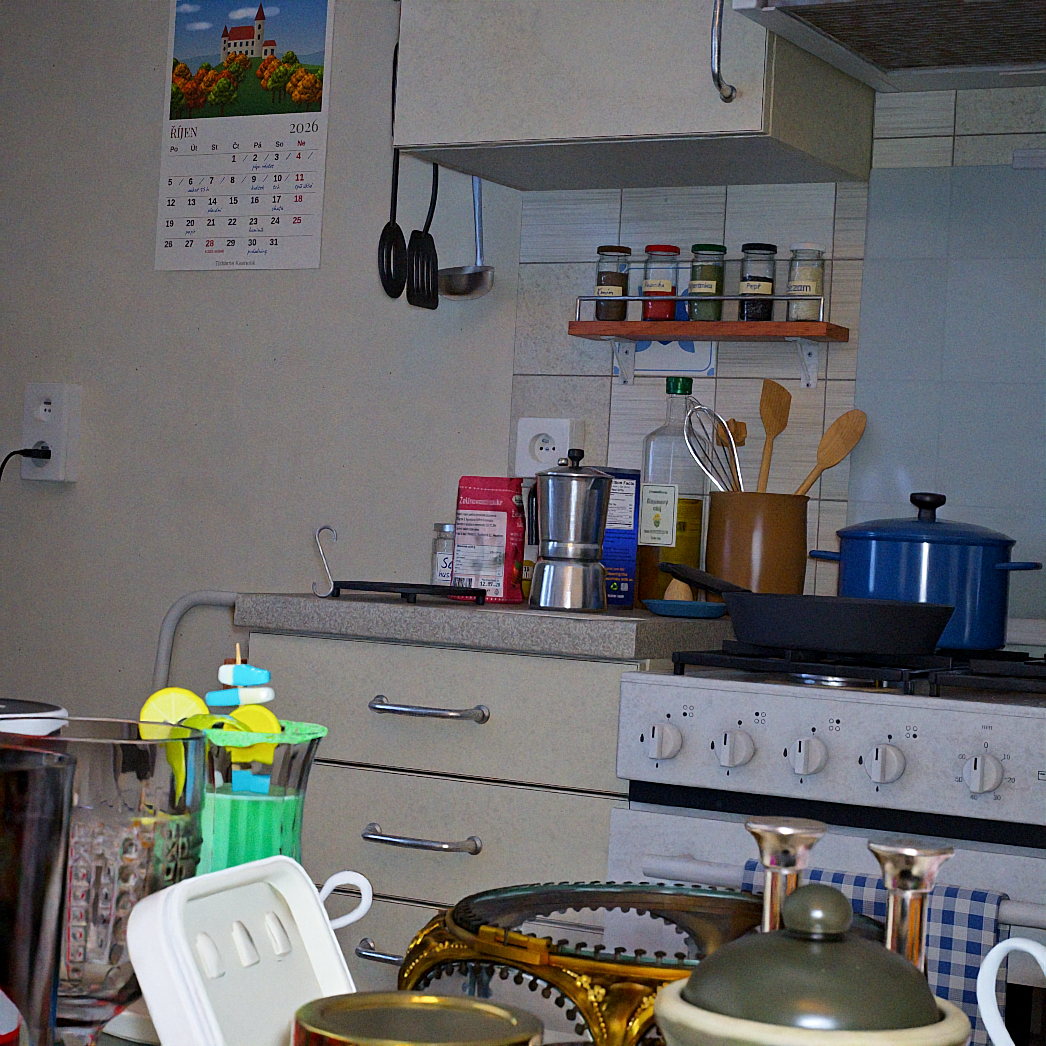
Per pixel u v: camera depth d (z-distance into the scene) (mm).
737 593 2394
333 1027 560
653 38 2618
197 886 691
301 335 3261
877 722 2134
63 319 3481
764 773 2189
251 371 3302
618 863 2253
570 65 2671
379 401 3191
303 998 742
